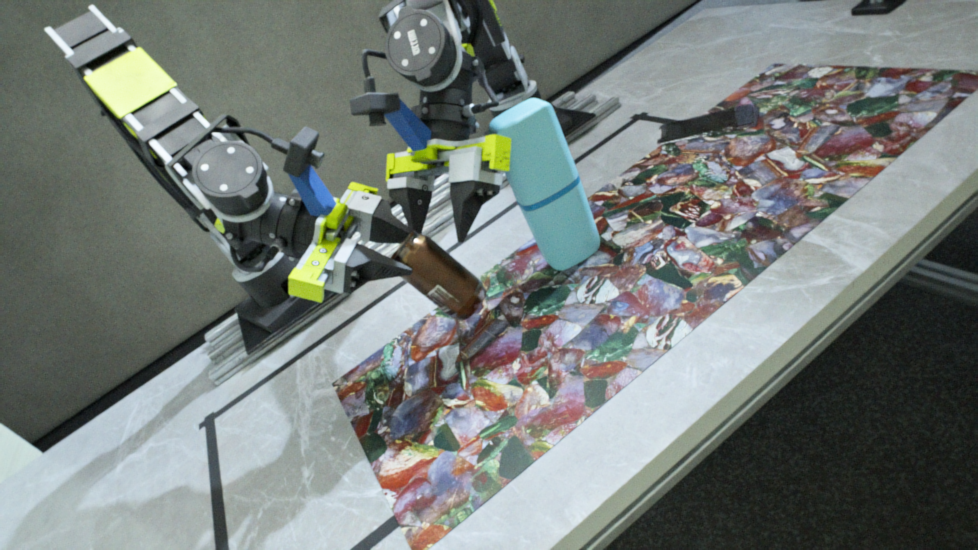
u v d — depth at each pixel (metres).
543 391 0.562
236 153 0.506
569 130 0.966
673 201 0.720
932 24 0.789
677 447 0.469
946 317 1.273
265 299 0.876
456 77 0.567
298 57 2.716
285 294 0.880
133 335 2.814
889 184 0.582
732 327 0.526
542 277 0.712
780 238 0.587
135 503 0.707
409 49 0.511
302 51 2.714
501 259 0.788
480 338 0.670
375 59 2.889
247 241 0.584
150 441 0.808
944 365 1.191
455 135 0.570
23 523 0.781
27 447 1.649
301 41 2.696
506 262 0.774
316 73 2.780
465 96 0.575
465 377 0.628
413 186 0.617
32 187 2.402
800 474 1.147
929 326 1.274
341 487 0.579
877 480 1.077
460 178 0.542
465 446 0.550
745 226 0.625
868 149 0.637
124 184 2.562
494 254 0.806
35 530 0.755
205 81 2.568
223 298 2.961
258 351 0.862
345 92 2.878
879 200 0.571
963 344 1.208
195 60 2.520
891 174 0.592
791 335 0.491
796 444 1.198
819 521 1.066
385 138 3.063
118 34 0.624
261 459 0.669
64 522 0.740
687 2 3.685
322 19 2.705
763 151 0.721
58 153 2.403
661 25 3.658
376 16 2.815
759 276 0.561
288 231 0.549
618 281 0.644
